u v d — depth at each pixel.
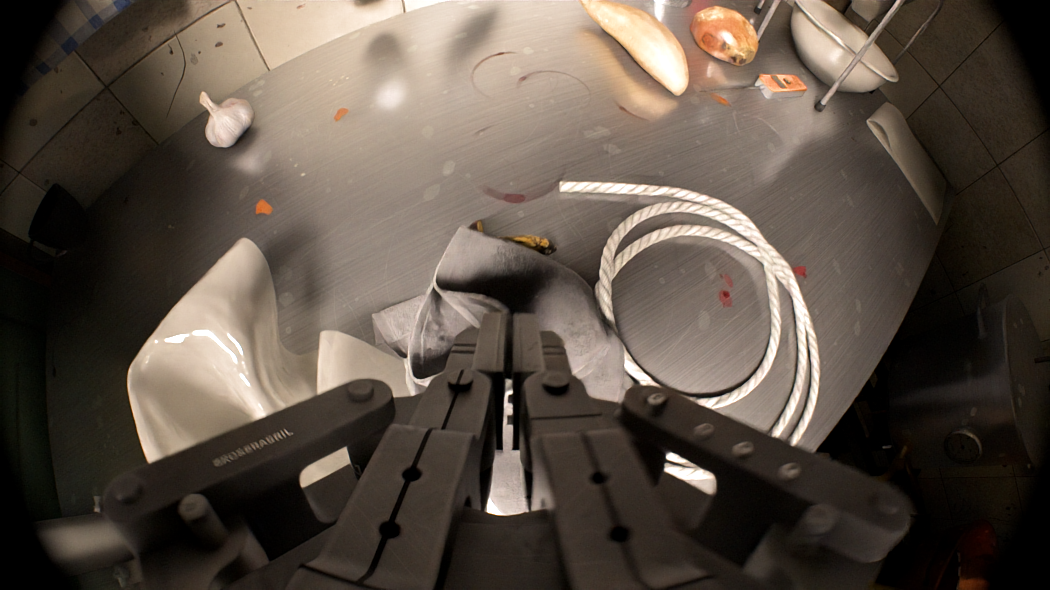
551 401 0.066
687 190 0.299
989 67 0.227
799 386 0.243
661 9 0.436
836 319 0.275
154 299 0.240
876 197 0.343
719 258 0.286
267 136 0.309
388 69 0.346
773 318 0.265
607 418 0.069
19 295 0.201
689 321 0.266
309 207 0.281
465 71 0.346
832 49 0.344
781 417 0.237
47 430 0.196
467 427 0.058
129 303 0.235
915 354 0.459
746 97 0.372
